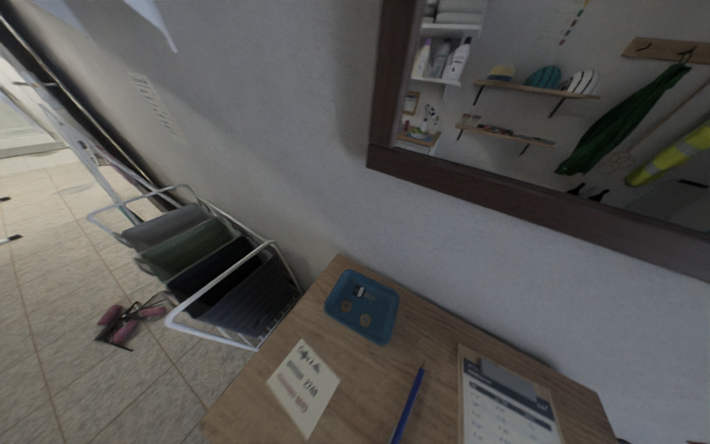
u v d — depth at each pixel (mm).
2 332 748
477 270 253
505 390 252
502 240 205
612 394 267
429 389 248
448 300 338
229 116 338
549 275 201
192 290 638
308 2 159
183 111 429
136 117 683
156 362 760
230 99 304
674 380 198
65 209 1398
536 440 214
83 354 741
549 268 196
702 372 176
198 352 809
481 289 273
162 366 753
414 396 234
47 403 615
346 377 249
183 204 1535
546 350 283
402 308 339
